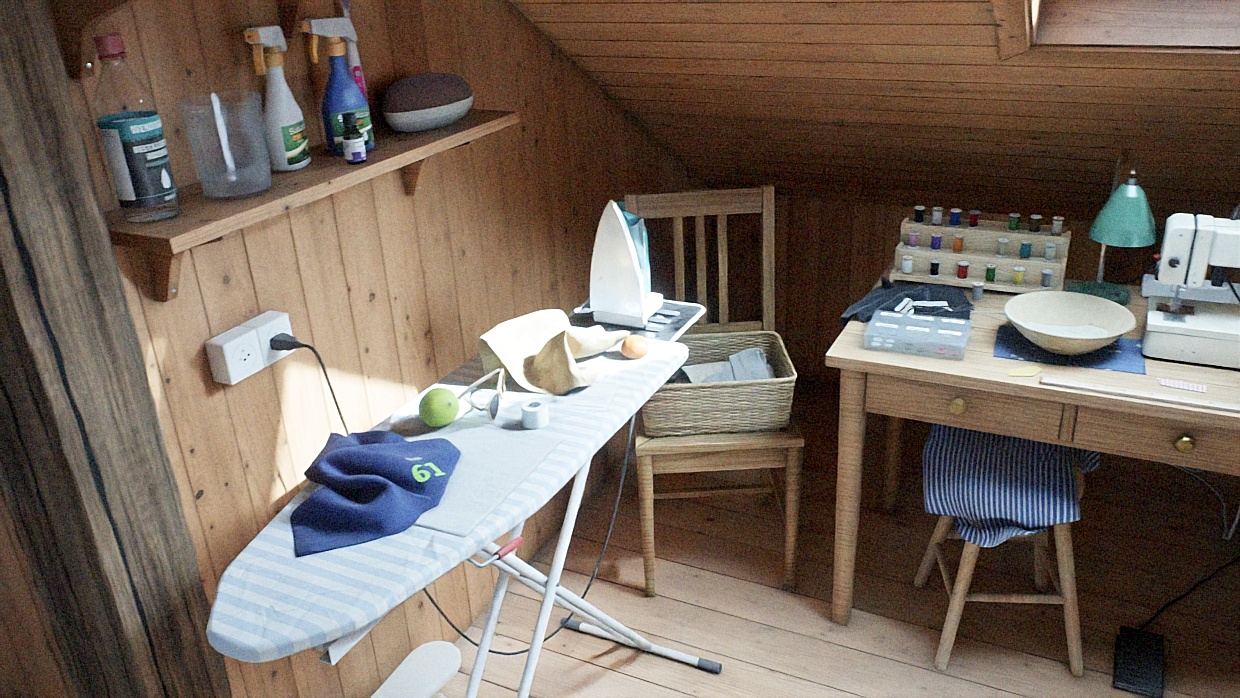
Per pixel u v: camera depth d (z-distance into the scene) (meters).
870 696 2.226
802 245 3.485
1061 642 2.355
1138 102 2.125
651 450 2.384
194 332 1.599
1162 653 2.245
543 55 2.420
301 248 1.786
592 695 2.270
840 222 3.389
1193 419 1.841
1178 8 1.854
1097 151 2.451
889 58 2.157
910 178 2.964
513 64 2.309
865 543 2.749
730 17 2.112
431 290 2.153
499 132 2.299
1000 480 2.131
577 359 1.862
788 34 2.138
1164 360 2.028
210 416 1.655
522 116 2.377
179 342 1.576
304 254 1.795
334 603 1.236
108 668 1.428
